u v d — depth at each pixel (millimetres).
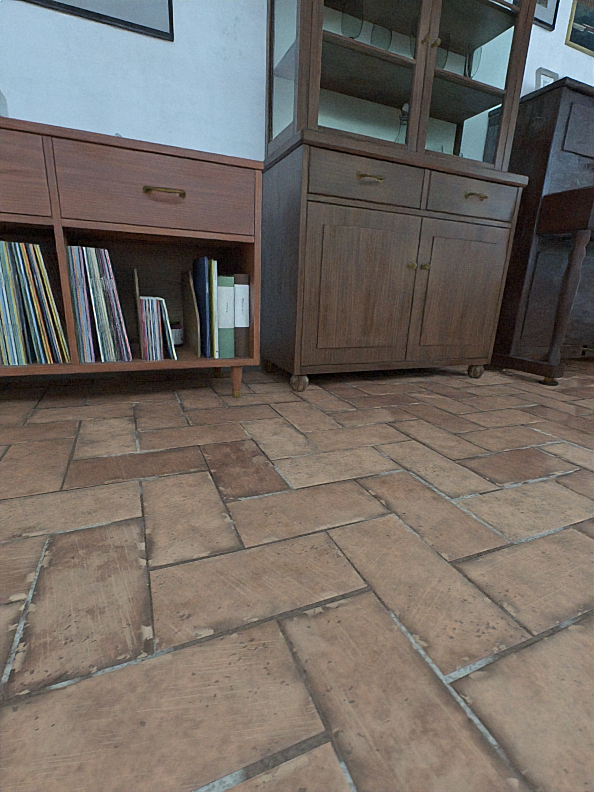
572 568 569
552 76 1856
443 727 354
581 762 332
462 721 360
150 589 499
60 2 1175
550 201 1646
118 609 465
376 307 1452
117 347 1141
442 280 1538
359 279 1391
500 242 1609
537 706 376
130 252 1396
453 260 1532
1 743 328
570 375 1970
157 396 1317
